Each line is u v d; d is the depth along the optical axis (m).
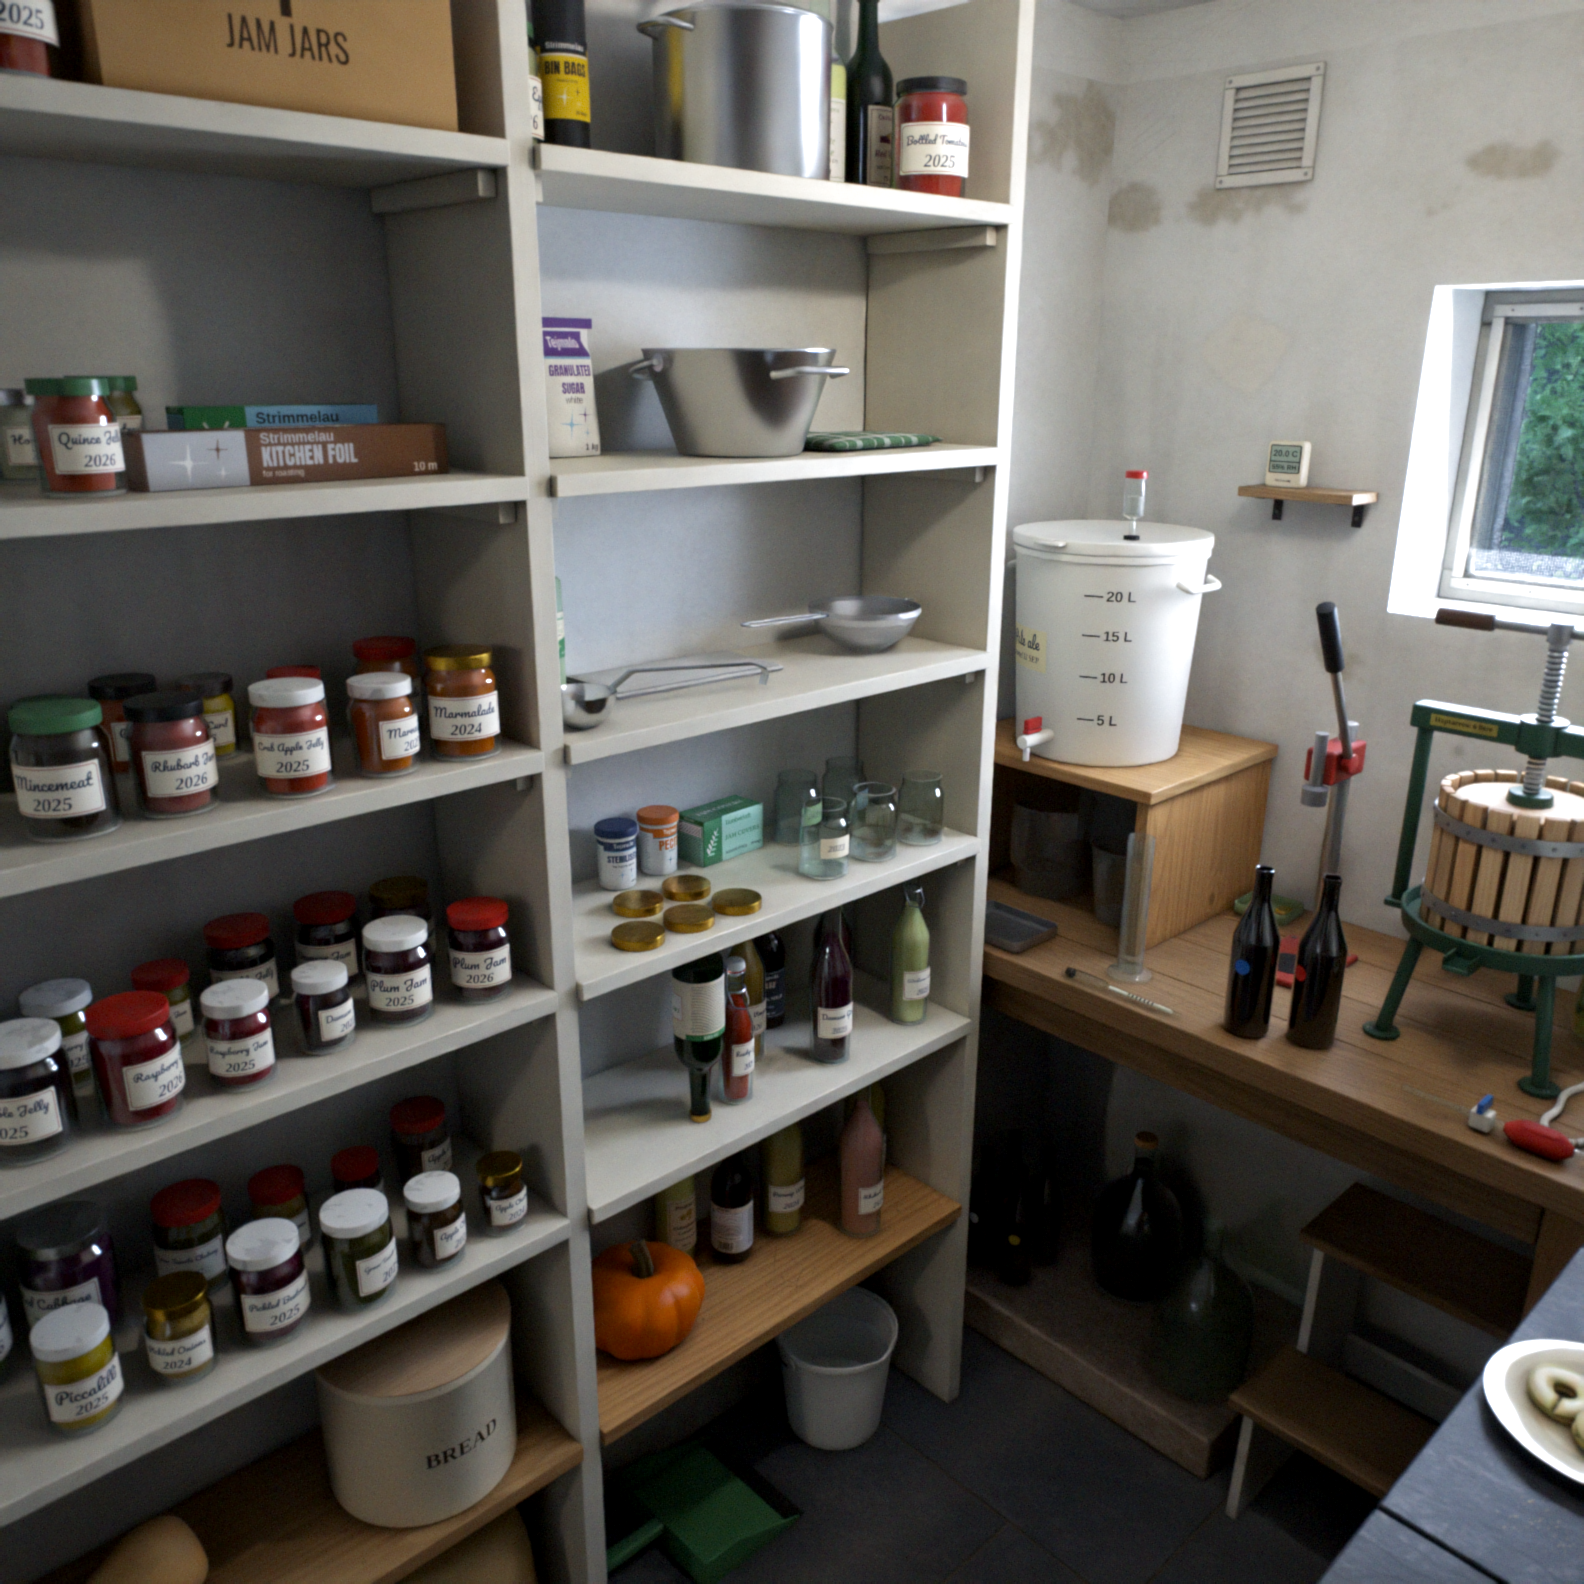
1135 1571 2.101
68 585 1.356
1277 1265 2.585
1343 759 2.015
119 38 1.054
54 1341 1.303
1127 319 2.393
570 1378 1.764
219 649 1.478
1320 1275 2.205
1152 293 2.346
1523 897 1.748
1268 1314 2.539
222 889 1.545
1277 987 2.075
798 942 2.259
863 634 1.913
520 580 1.433
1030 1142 2.955
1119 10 2.220
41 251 1.274
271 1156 1.669
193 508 1.156
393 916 1.507
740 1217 2.109
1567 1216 1.589
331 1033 1.414
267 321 1.431
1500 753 2.079
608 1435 1.804
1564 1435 1.201
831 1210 2.272
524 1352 1.856
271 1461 1.749
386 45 1.196
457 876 1.696
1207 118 2.209
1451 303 2.059
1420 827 2.198
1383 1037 1.912
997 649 2.009
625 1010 2.024
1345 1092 1.777
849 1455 2.320
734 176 1.465
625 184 1.413
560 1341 1.763
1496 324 2.126
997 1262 2.681
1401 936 2.263
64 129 1.091
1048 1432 2.372
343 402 1.506
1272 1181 2.556
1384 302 2.067
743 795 2.093
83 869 1.163
